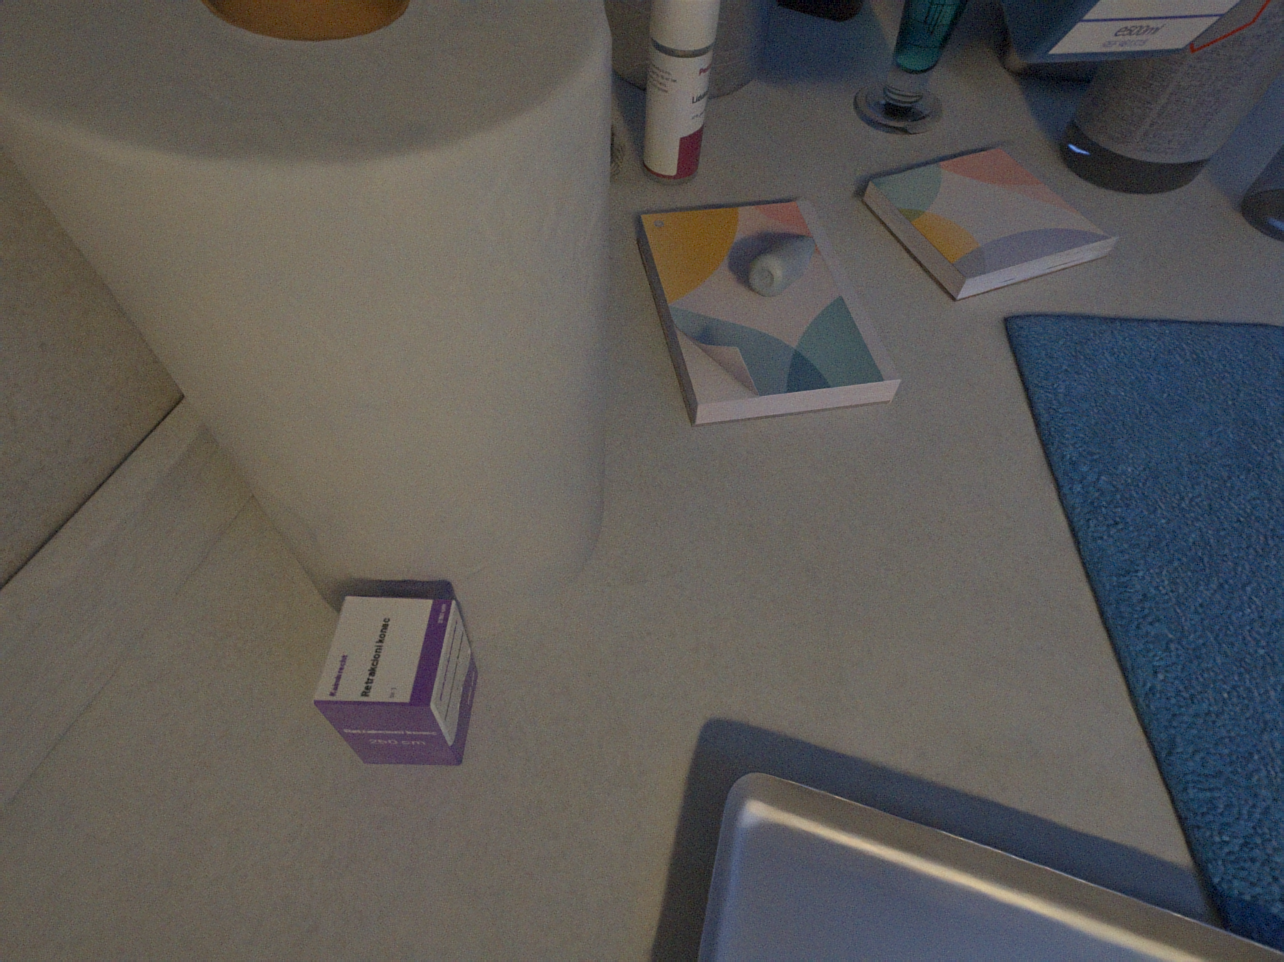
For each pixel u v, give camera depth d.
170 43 0.158
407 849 0.265
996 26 0.639
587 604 0.321
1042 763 0.295
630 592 0.325
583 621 0.316
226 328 0.168
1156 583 0.339
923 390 0.405
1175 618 0.330
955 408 0.399
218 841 0.265
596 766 0.283
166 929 0.251
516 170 0.156
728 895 0.261
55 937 0.250
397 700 0.228
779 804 0.275
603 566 0.332
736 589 0.329
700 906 0.260
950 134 0.549
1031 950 0.260
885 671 0.312
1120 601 0.334
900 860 0.271
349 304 0.162
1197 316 0.448
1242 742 0.301
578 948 0.251
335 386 0.181
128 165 0.139
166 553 0.301
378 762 0.277
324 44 0.162
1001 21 0.644
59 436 0.280
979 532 0.354
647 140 0.484
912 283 0.455
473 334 0.180
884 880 0.268
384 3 0.191
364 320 0.166
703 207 0.488
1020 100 0.577
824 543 0.346
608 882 0.262
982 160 0.504
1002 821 0.282
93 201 0.150
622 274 0.446
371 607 0.245
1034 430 0.393
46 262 0.261
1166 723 0.304
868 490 0.365
